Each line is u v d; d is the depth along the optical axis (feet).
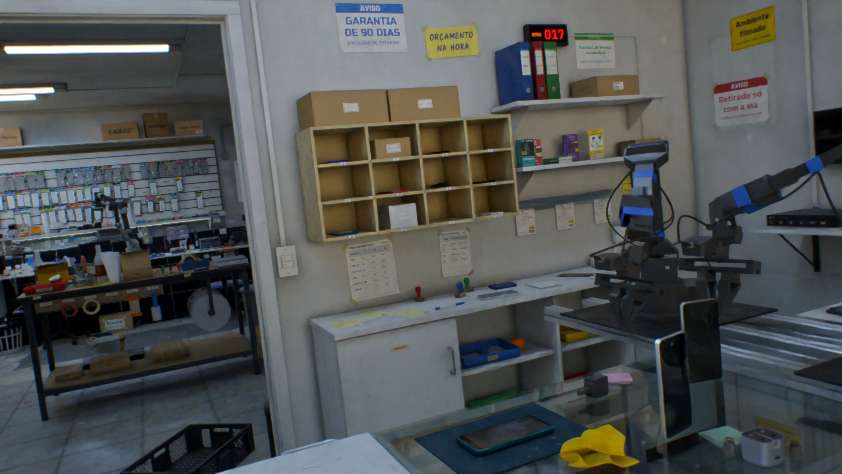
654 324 5.008
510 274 9.567
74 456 12.190
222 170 26.662
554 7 9.734
